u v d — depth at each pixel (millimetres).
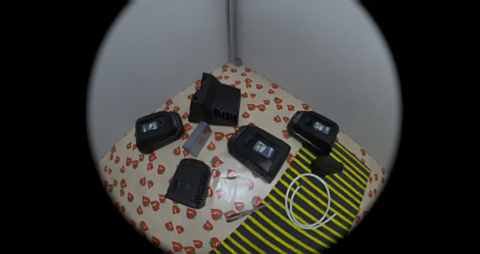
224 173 353
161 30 311
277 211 285
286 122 466
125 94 327
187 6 319
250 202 304
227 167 364
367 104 299
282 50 443
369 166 341
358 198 273
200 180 284
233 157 384
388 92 218
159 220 242
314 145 367
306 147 404
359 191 288
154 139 360
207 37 477
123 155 345
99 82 221
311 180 335
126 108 355
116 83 279
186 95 533
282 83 556
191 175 288
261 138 360
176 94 536
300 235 235
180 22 344
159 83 431
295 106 514
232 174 352
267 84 587
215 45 540
